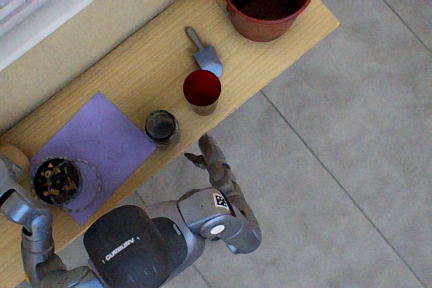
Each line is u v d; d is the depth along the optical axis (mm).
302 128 2218
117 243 851
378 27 2278
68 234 1328
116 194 1341
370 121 2222
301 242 2155
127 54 1391
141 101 1374
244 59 1389
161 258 868
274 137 2213
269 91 2240
